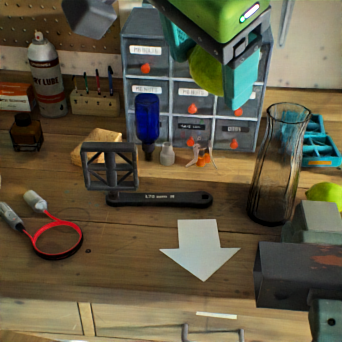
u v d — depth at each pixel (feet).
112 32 3.090
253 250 2.270
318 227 1.965
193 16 0.998
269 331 2.359
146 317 2.377
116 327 2.462
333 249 1.684
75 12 0.891
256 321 2.312
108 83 3.343
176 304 2.097
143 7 2.947
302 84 3.307
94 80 3.338
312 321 1.533
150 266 2.166
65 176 2.739
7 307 2.415
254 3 0.951
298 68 3.231
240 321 2.325
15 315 2.459
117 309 2.351
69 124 3.247
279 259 1.635
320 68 3.219
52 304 2.367
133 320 2.405
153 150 2.824
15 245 2.263
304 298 1.624
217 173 2.802
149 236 2.332
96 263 2.175
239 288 2.072
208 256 2.223
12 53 3.352
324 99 3.281
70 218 2.433
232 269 2.163
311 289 1.568
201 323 2.369
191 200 2.514
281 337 2.384
